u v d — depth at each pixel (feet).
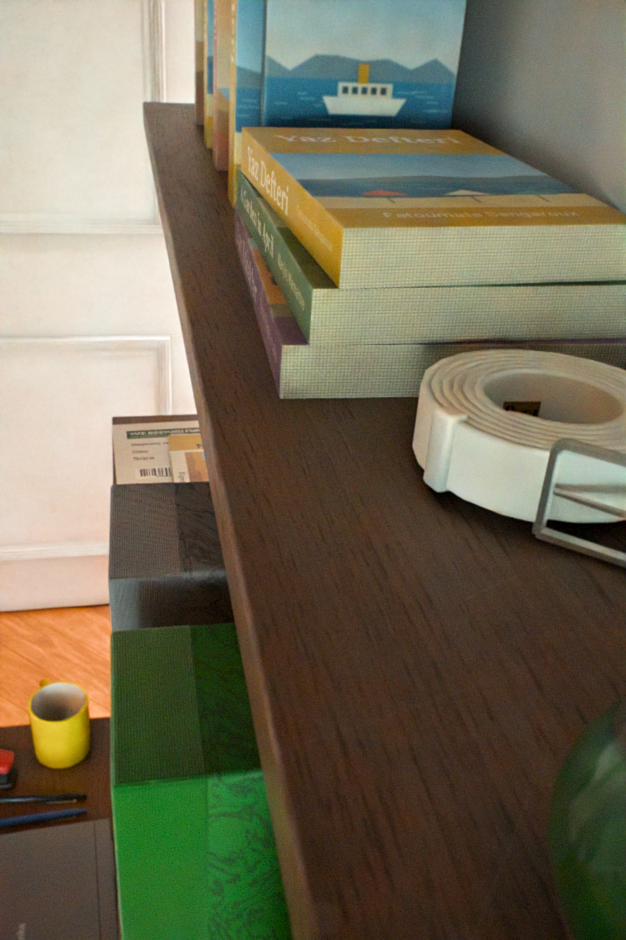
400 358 1.240
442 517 1.013
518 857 0.641
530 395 1.165
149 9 6.582
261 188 1.546
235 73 1.918
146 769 0.913
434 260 1.183
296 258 1.269
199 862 0.971
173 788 0.907
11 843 3.904
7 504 8.399
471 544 0.971
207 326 1.452
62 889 3.735
